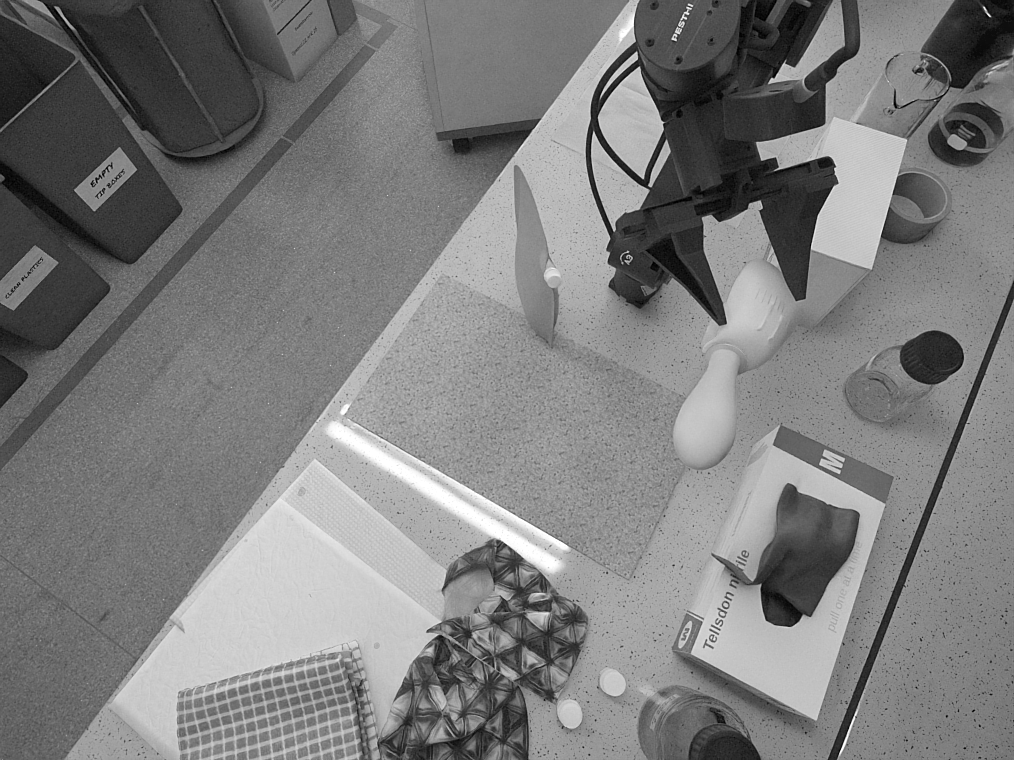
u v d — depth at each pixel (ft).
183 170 6.648
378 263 6.244
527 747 2.186
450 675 2.200
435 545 2.428
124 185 5.691
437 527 2.452
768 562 2.029
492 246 2.881
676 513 2.462
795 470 2.230
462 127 6.234
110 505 5.448
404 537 2.436
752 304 1.522
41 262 5.350
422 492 2.499
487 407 2.604
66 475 5.542
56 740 4.836
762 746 2.187
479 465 2.521
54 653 5.048
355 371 2.678
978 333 2.712
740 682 2.079
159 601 5.176
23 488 5.506
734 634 2.048
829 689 2.246
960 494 2.478
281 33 6.498
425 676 2.162
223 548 2.432
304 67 7.016
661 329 2.732
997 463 2.519
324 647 2.302
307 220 6.423
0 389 5.652
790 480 2.218
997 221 2.903
